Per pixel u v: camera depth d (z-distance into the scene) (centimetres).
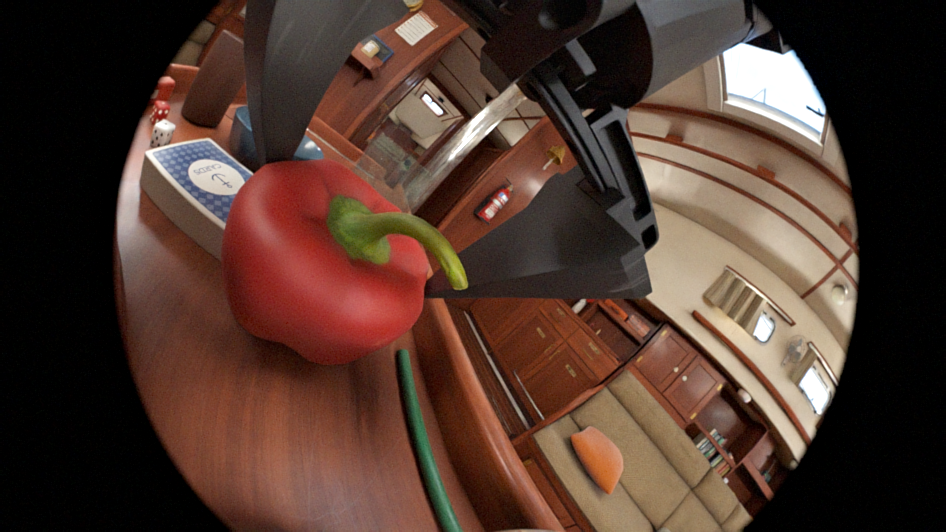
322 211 5.2
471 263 7.7
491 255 7.3
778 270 50.2
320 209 5.1
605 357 114.5
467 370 10.1
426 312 14.0
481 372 144.6
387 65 79.9
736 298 71.7
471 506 5.5
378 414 7.1
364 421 6.4
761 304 54.7
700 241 101.6
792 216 30.3
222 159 5.8
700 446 60.1
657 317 132.3
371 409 7.1
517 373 147.2
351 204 6.7
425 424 8.4
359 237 6.0
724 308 74.5
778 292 49.9
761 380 43.0
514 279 5.9
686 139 70.1
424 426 7.6
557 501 47.2
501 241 7.6
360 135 167.8
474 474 6.5
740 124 36.1
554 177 8.6
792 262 37.6
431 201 325.2
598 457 52.6
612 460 50.7
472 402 8.6
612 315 151.9
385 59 75.6
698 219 101.7
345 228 5.9
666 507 32.8
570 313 144.2
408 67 84.5
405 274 7.3
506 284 6.2
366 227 6.0
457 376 9.8
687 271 105.2
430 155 284.1
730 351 68.5
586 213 5.9
